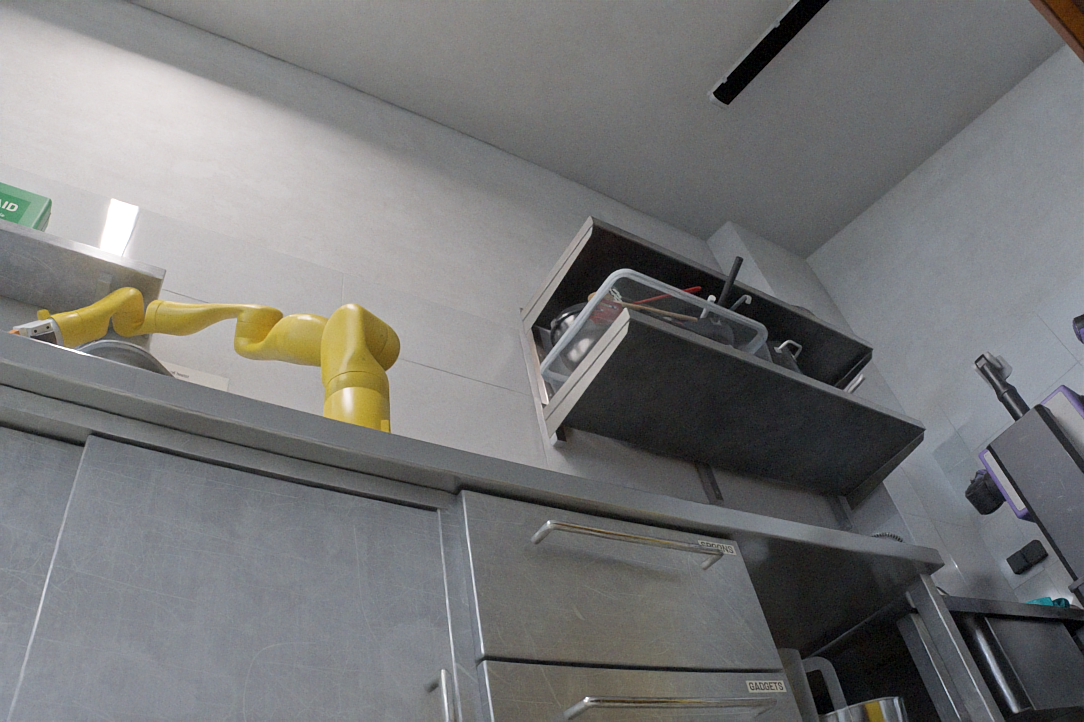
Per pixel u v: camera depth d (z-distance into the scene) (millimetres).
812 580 1214
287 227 2170
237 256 1955
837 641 1474
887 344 3523
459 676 684
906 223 3598
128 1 2625
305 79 2925
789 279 3740
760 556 1107
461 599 752
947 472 3041
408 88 3112
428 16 2833
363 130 2863
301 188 2353
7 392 623
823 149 3504
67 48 2203
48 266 1408
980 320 3093
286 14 2764
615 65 3079
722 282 2428
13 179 1683
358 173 2608
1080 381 2614
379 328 1100
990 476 2034
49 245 1375
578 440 2181
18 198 1467
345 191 2479
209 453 709
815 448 2450
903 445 2552
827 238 4039
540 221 3101
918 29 2938
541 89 3163
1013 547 2674
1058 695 1445
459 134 3315
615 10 2859
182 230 1905
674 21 2909
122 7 2579
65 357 650
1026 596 2567
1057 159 2915
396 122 3068
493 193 3059
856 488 2742
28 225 1435
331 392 993
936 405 3183
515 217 3006
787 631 1369
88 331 1347
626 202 3751
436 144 3114
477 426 1993
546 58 3034
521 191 3217
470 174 3075
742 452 2384
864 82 3174
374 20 2827
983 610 1494
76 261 1414
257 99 2610
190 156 2157
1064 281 2774
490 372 2190
